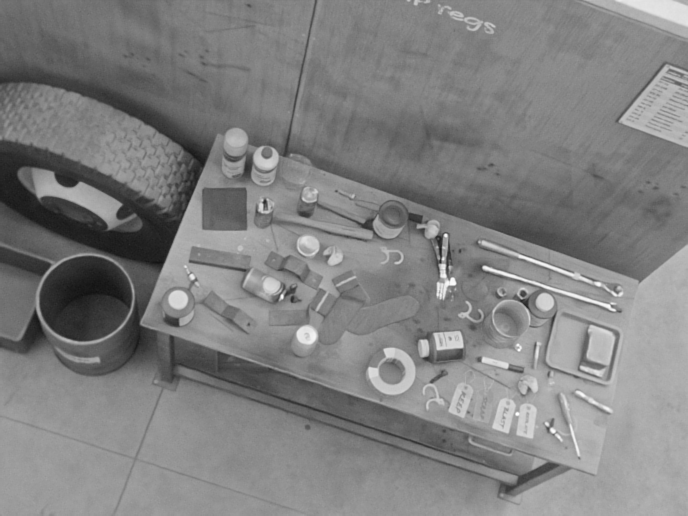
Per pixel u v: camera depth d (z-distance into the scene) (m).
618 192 3.109
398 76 2.876
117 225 3.703
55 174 3.809
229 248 3.298
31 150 3.329
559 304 3.446
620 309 3.462
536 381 3.308
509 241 3.485
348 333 3.280
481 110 2.914
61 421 3.802
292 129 3.318
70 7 3.029
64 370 3.862
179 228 3.289
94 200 3.555
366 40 2.764
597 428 3.332
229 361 3.821
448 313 3.363
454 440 3.886
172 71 3.198
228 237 3.309
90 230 3.875
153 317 3.183
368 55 2.825
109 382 3.878
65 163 3.321
